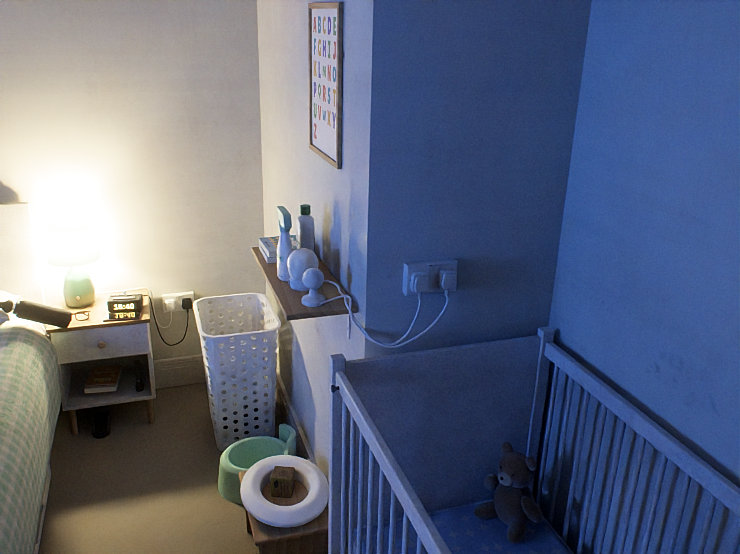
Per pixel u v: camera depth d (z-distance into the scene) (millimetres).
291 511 2107
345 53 1747
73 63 2742
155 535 2403
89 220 2976
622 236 1652
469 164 1733
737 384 1362
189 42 2851
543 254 1906
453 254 1813
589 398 1774
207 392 3097
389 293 1793
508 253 1867
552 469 2054
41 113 2769
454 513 1989
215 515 2507
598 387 1709
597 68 1684
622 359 1695
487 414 1966
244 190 3146
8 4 2603
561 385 1966
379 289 1779
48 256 2823
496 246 1847
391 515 1414
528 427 2035
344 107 1799
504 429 2008
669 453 1487
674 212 1482
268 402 2847
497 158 1753
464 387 1904
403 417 1873
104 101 2828
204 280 3239
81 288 2886
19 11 2622
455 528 1930
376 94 1592
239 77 2963
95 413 3023
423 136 1666
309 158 2230
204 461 2806
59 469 2734
